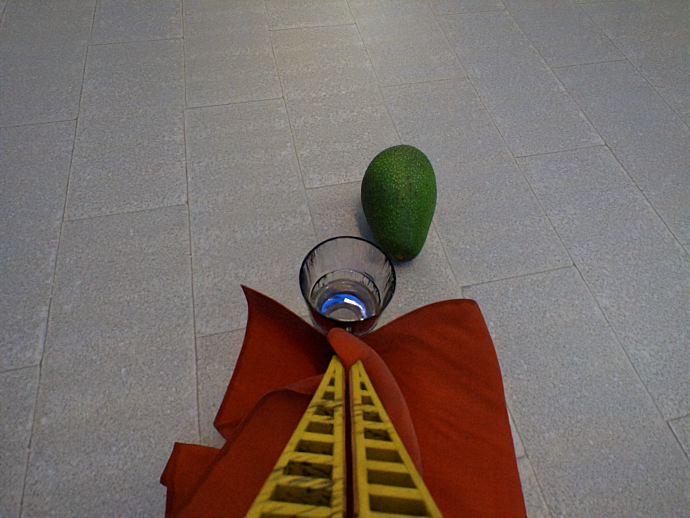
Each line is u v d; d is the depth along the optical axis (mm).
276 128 374
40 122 365
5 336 267
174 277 294
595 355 277
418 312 239
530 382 266
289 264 303
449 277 303
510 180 354
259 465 214
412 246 281
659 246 325
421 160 283
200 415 248
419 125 383
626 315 293
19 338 267
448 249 315
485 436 232
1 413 244
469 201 340
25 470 230
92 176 337
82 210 320
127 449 237
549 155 371
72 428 241
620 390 266
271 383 258
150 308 281
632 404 262
